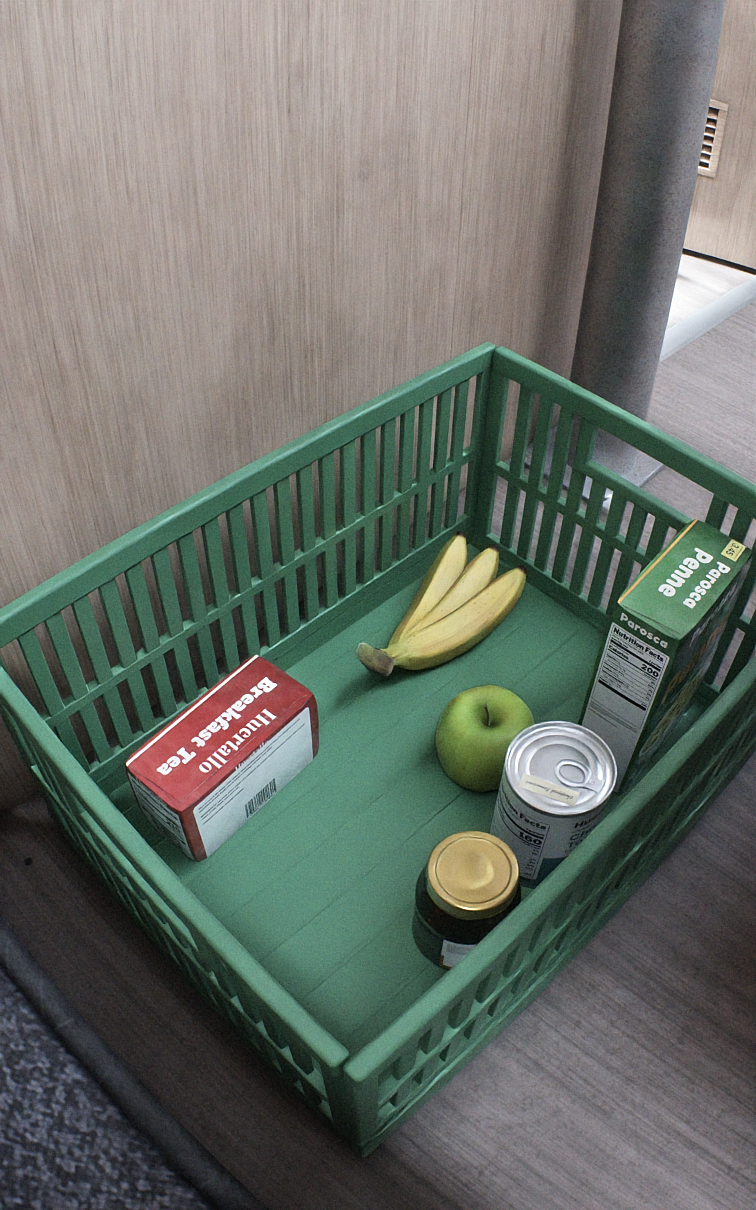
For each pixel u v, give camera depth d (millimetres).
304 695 671
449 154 663
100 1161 145
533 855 618
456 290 774
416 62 577
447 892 547
